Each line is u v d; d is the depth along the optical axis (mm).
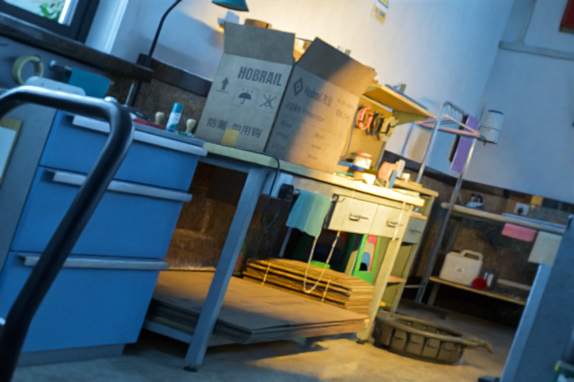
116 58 3037
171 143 2701
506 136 6929
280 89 3023
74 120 2301
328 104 3324
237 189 3668
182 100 3559
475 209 6340
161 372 2830
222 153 2953
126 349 3030
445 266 6499
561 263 1135
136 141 2600
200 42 3585
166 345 3245
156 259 2872
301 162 3273
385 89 4582
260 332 2985
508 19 7042
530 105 6891
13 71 2652
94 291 2637
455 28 6077
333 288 4021
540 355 1129
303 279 4079
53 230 2401
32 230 2330
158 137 2636
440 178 6644
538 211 6745
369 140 5225
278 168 2904
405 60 5479
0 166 2342
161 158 2731
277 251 4511
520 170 6855
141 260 2781
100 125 2395
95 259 2556
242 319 3045
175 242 3820
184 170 2858
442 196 6852
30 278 921
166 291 3243
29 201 2300
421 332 4165
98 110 1018
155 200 2769
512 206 6822
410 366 4012
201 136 3111
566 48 6845
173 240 3802
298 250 4672
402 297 6721
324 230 4656
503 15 6922
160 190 2724
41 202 2328
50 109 2311
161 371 2843
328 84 3276
